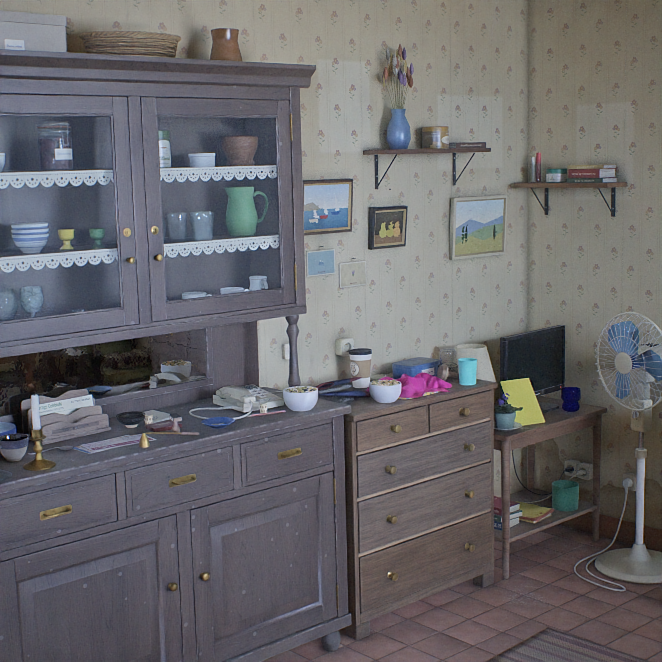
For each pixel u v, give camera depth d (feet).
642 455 14.964
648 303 15.508
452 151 14.912
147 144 11.100
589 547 16.151
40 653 10.279
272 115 12.128
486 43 15.882
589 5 15.632
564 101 16.147
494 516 15.280
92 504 10.474
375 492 13.144
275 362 13.835
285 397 12.271
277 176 12.278
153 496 10.931
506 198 16.346
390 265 15.027
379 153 14.235
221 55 12.094
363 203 14.578
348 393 13.484
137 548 10.913
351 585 13.145
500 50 16.102
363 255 14.669
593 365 16.335
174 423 11.334
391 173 14.865
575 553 15.922
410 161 15.085
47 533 10.184
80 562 10.465
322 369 14.380
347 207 14.297
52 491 10.187
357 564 13.078
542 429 15.091
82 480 10.413
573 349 16.571
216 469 11.423
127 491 10.734
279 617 12.256
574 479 16.855
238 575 11.784
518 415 15.208
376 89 14.527
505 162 16.429
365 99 14.413
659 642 12.957
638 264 15.552
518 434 14.745
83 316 10.811
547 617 13.740
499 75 16.142
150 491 10.902
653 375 14.238
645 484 15.912
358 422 12.837
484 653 12.787
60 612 10.378
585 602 14.171
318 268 14.133
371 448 13.050
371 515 13.136
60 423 11.206
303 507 12.328
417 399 13.493
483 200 16.033
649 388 14.892
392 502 13.357
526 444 15.030
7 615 10.006
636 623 13.498
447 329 15.936
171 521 11.120
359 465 12.917
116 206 10.945
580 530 16.852
